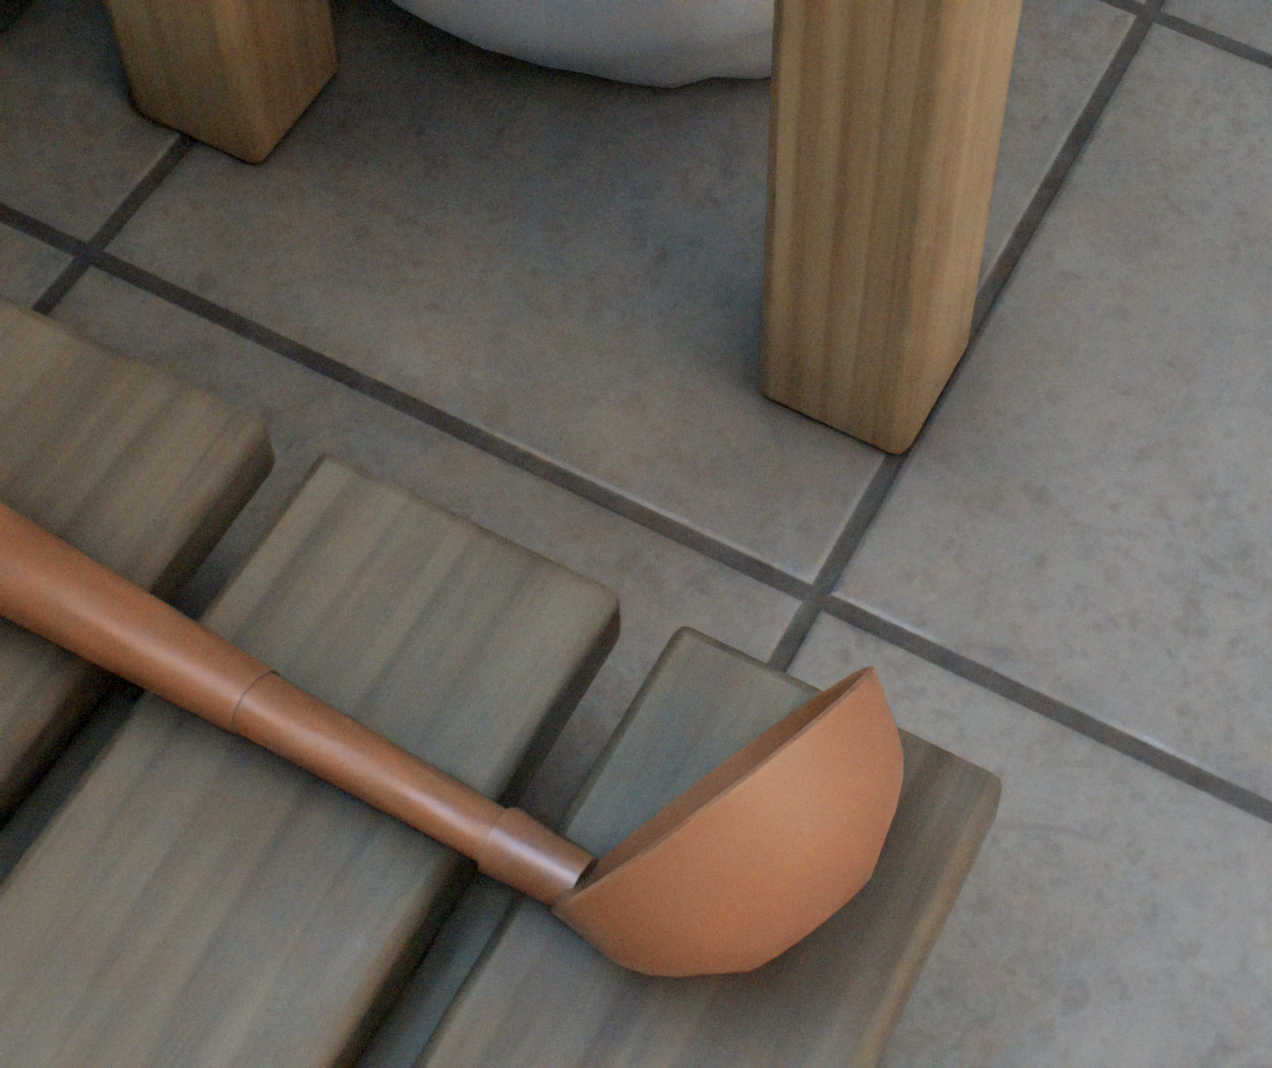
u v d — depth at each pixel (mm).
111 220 608
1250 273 614
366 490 488
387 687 463
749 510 567
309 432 575
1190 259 616
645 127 634
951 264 535
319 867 441
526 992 429
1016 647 549
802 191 515
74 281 597
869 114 485
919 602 555
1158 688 545
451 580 477
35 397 497
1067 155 634
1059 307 606
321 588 474
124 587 455
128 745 453
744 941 395
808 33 476
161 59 600
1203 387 593
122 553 477
